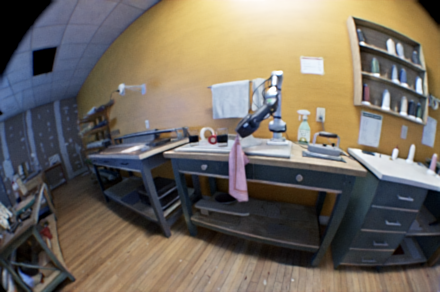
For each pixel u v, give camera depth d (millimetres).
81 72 1651
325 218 1332
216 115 1246
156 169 2038
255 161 756
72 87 2010
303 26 688
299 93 987
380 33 385
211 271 996
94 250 1009
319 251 869
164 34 1079
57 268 512
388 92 626
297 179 709
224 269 1014
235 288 861
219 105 1194
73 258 817
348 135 958
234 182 818
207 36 989
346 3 373
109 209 1727
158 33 1087
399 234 551
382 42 427
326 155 697
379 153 878
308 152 764
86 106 2464
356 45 527
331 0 422
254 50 943
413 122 590
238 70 1075
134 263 989
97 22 621
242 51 979
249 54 974
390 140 783
